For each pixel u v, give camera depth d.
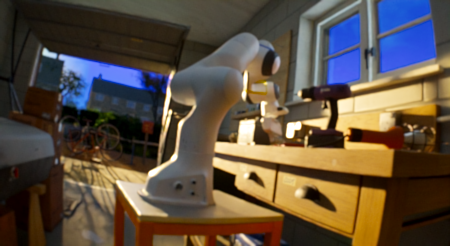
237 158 1.296
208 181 0.746
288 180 0.808
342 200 0.576
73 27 2.772
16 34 3.193
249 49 0.948
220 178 2.434
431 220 0.616
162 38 3.055
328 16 2.068
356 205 0.533
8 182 0.794
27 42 3.277
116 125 14.658
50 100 1.741
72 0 3.081
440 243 0.759
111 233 1.942
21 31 3.237
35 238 1.097
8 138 0.826
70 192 2.783
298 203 0.733
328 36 2.292
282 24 2.493
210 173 0.771
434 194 0.551
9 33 3.078
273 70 1.067
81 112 21.743
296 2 2.303
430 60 1.176
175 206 0.655
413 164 0.427
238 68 0.900
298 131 1.737
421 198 0.529
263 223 0.685
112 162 6.920
